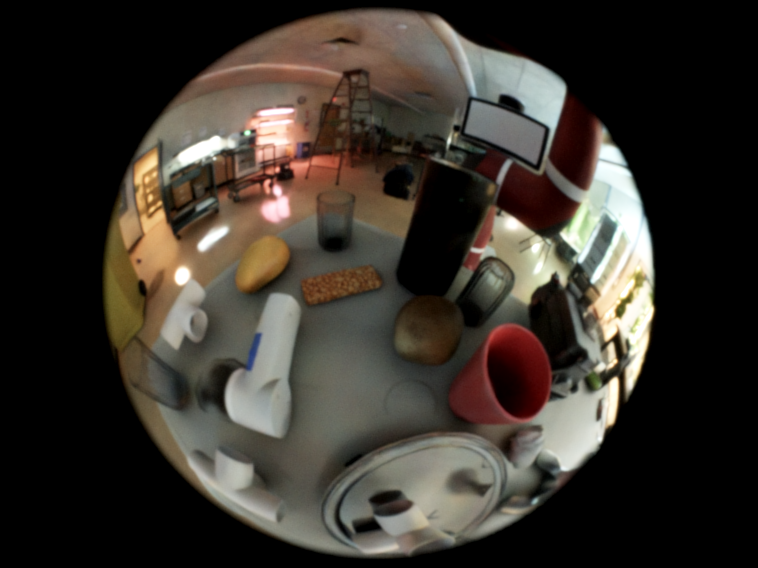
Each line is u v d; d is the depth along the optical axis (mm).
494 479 76
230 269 274
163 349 124
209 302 217
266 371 130
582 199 139
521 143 258
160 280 891
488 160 291
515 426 148
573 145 77
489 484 72
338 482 84
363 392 185
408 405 179
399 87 3335
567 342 122
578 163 92
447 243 218
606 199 1144
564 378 120
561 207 191
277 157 4220
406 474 98
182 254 1202
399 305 281
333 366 201
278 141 3843
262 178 2302
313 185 2687
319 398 171
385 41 739
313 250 341
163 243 1256
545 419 141
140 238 1158
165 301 791
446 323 180
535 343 146
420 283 274
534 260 2231
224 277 258
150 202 1731
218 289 238
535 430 107
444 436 126
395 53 1149
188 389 113
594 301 1493
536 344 145
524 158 277
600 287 1320
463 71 992
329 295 258
